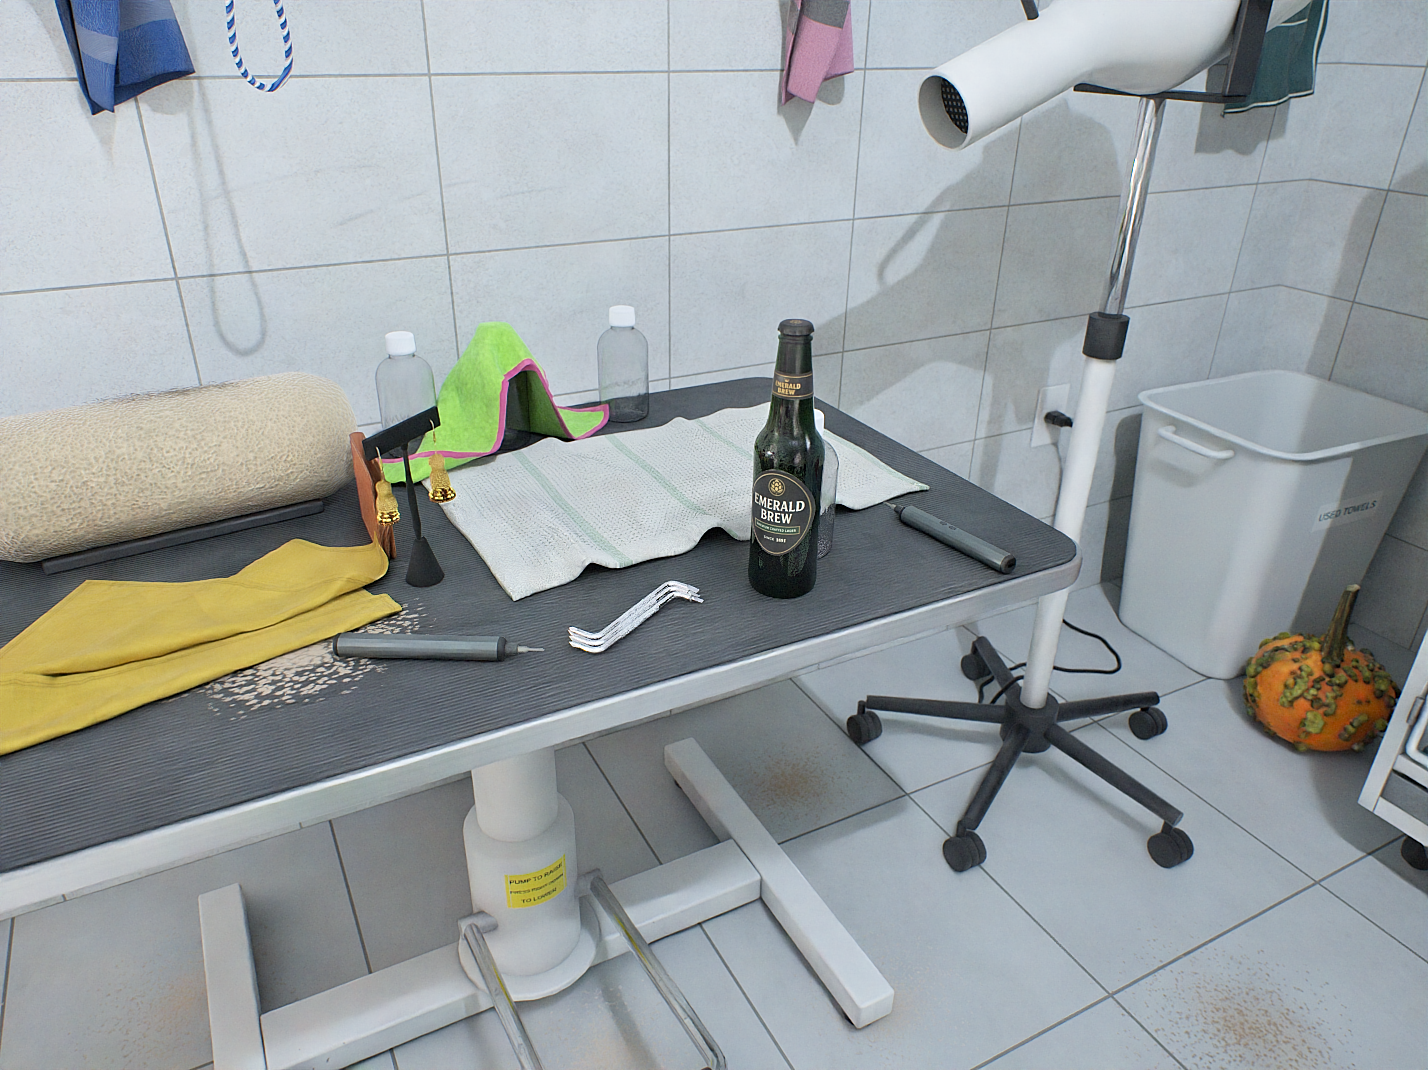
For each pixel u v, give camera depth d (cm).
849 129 140.7
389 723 70.0
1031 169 158.6
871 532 96.8
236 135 107.0
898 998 122.2
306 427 94.0
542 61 118.2
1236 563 170.2
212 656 76.4
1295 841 146.4
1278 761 162.3
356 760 66.5
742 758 161.5
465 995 115.5
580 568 87.4
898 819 149.6
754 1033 117.8
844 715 171.8
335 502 101.5
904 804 152.5
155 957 126.4
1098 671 183.3
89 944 128.0
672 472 108.2
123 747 67.4
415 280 121.8
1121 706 160.6
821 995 122.5
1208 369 200.2
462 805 151.3
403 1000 114.6
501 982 102.7
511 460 110.2
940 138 106.6
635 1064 114.1
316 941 128.8
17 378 106.9
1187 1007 121.5
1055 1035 118.0
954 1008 121.0
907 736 166.9
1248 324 200.2
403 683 74.2
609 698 73.3
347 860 141.2
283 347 118.0
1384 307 183.1
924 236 154.3
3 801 62.7
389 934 129.9
